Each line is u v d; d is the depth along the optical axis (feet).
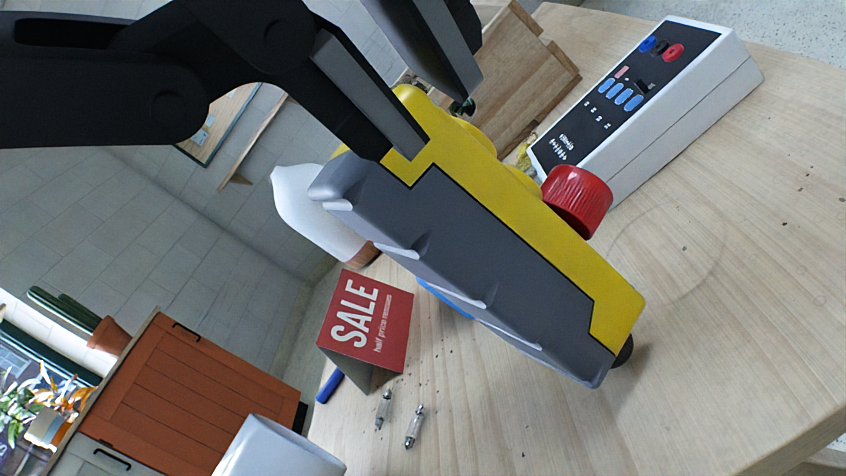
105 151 9.689
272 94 9.225
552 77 1.465
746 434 0.501
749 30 3.915
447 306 1.289
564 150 1.005
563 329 0.559
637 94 0.898
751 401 0.519
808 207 0.597
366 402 1.329
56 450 4.055
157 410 5.213
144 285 8.206
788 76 0.759
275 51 0.208
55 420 4.438
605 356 0.590
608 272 0.579
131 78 0.180
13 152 7.813
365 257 2.081
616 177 0.922
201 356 6.183
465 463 0.858
